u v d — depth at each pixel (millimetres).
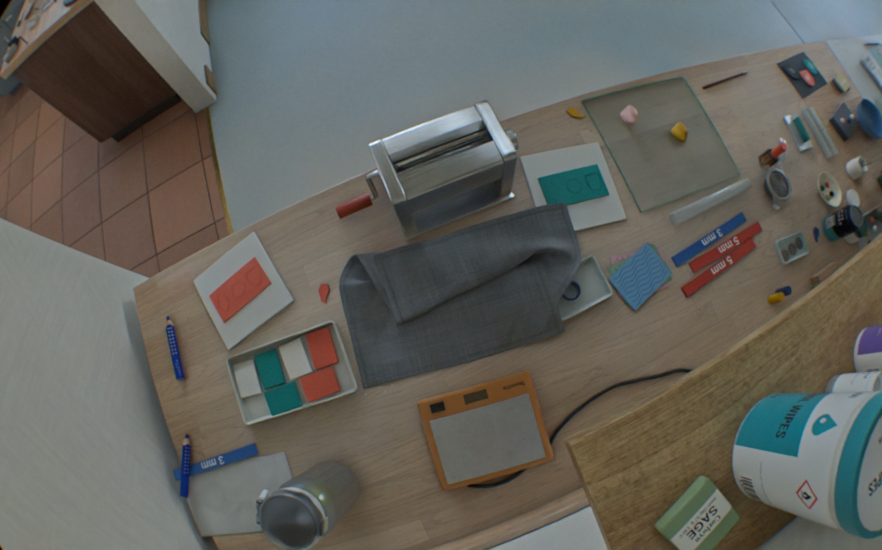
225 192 1773
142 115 1809
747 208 761
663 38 1873
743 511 297
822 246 741
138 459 631
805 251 737
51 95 1300
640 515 303
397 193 640
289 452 704
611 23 1892
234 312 742
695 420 316
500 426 682
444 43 1879
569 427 700
